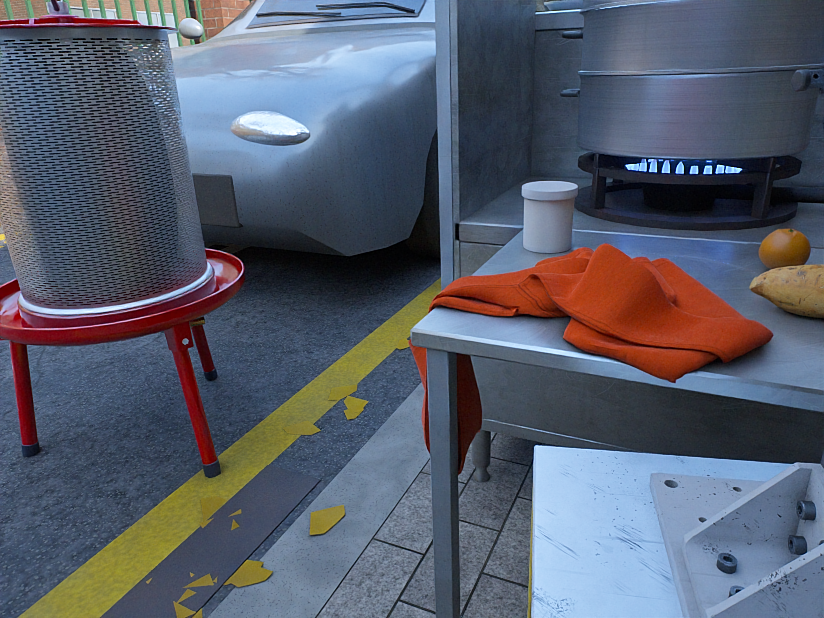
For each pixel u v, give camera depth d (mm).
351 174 1881
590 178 1309
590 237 883
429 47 2155
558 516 416
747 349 510
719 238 854
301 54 2187
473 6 938
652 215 941
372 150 1906
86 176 1068
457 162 965
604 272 559
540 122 1318
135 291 1128
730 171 982
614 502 426
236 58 2286
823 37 840
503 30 1078
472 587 954
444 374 618
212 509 1143
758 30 795
